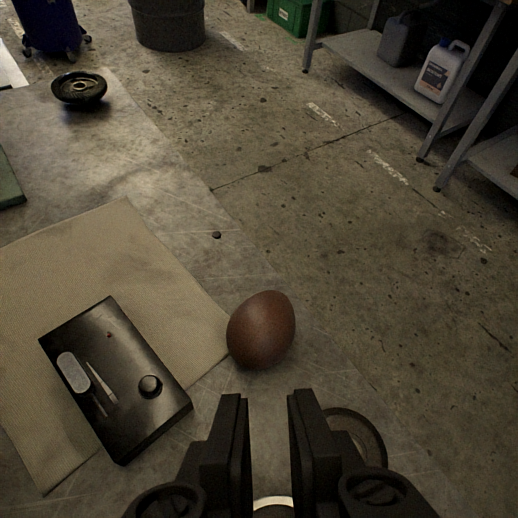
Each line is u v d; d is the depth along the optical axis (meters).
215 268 0.391
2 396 0.296
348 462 0.075
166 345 0.336
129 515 0.053
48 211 0.412
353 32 2.365
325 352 0.349
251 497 0.092
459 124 1.868
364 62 2.139
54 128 0.494
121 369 0.292
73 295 0.355
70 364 0.280
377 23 2.422
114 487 0.270
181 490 0.060
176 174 0.467
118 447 0.261
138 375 0.291
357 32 2.371
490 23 1.384
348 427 0.294
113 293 0.361
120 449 0.260
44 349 0.294
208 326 0.350
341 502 0.055
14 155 0.457
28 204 0.414
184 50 2.339
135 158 0.476
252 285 0.384
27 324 0.333
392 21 2.020
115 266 0.378
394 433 0.313
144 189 0.446
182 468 0.076
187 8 2.168
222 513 0.061
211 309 0.361
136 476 0.276
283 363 0.339
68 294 0.355
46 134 0.485
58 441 0.282
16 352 0.318
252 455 0.292
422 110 1.900
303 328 0.361
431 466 0.301
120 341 0.305
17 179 0.426
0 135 0.475
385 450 0.293
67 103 0.528
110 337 0.306
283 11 2.609
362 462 0.074
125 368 0.293
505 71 1.328
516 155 1.757
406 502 0.053
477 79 2.068
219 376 0.326
